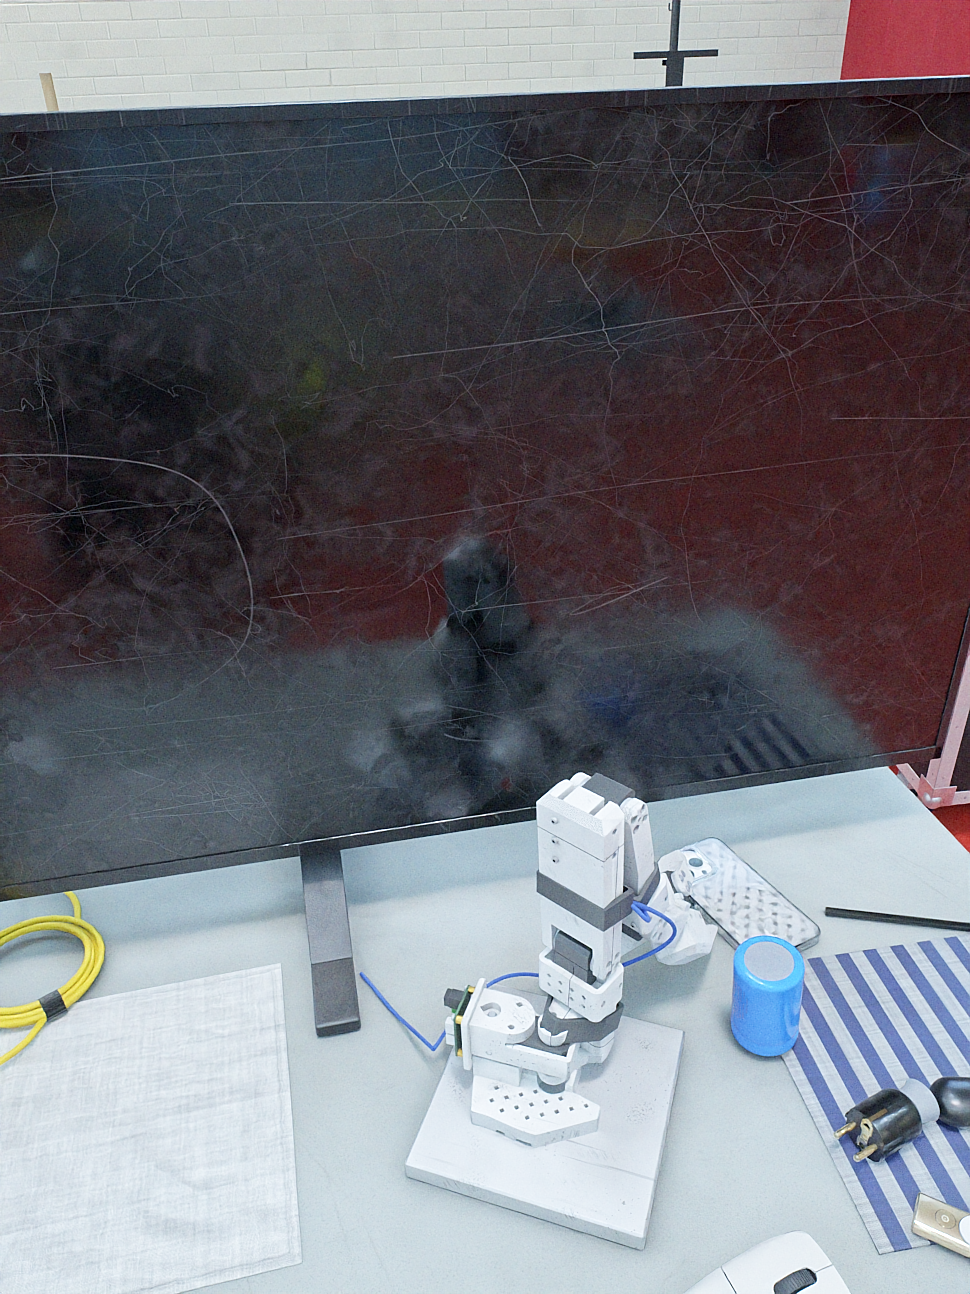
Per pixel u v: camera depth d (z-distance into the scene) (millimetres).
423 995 849
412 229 631
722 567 801
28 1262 668
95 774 783
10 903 955
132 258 608
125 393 646
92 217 594
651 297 682
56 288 609
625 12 6957
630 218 654
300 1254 668
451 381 684
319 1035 811
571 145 625
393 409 686
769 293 697
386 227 628
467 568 757
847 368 736
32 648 721
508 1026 712
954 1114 720
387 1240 675
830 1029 806
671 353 704
